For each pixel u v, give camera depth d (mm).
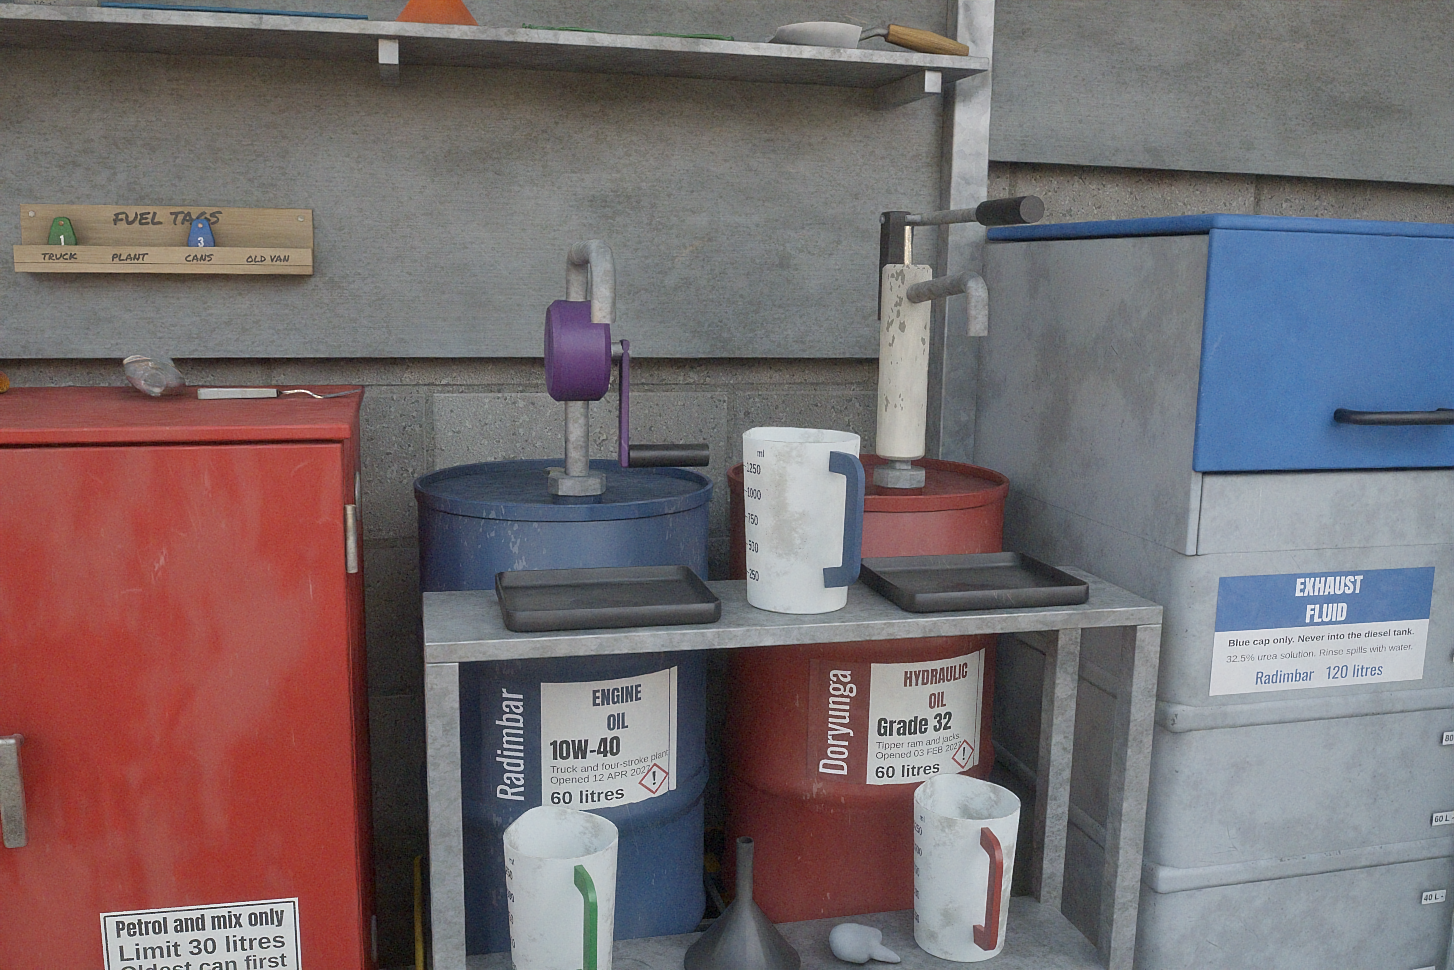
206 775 1326
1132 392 1531
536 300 1813
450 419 1866
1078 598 1344
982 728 1665
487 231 1781
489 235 1783
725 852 1771
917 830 1448
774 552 1286
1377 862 1570
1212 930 1529
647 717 1518
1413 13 2074
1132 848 1396
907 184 1915
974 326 1357
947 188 1905
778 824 1642
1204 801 1494
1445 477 1500
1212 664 1463
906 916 1540
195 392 1598
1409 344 1440
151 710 1301
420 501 1525
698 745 1616
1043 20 1923
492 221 1781
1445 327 1448
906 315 1533
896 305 1535
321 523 1311
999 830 1406
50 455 1238
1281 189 2131
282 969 1379
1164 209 2085
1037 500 1774
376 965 1790
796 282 1900
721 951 1383
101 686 1285
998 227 1870
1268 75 2029
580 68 1740
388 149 1732
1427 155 2125
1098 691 1624
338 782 1360
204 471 1275
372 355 1772
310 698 1338
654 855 1556
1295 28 2026
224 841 1341
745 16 1816
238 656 1313
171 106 1657
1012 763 1855
